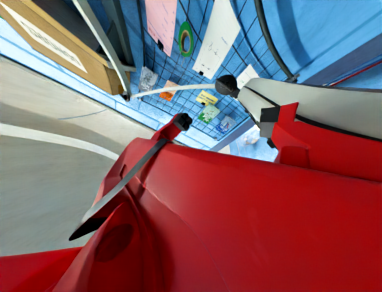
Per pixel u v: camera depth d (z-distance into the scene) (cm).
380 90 107.7
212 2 31.5
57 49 34.6
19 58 55.6
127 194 6.4
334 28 34.0
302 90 6.5
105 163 120.0
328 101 5.9
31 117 100.7
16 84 140.1
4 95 128.6
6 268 6.7
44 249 83.2
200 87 16.6
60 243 84.8
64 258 6.9
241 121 58.7
